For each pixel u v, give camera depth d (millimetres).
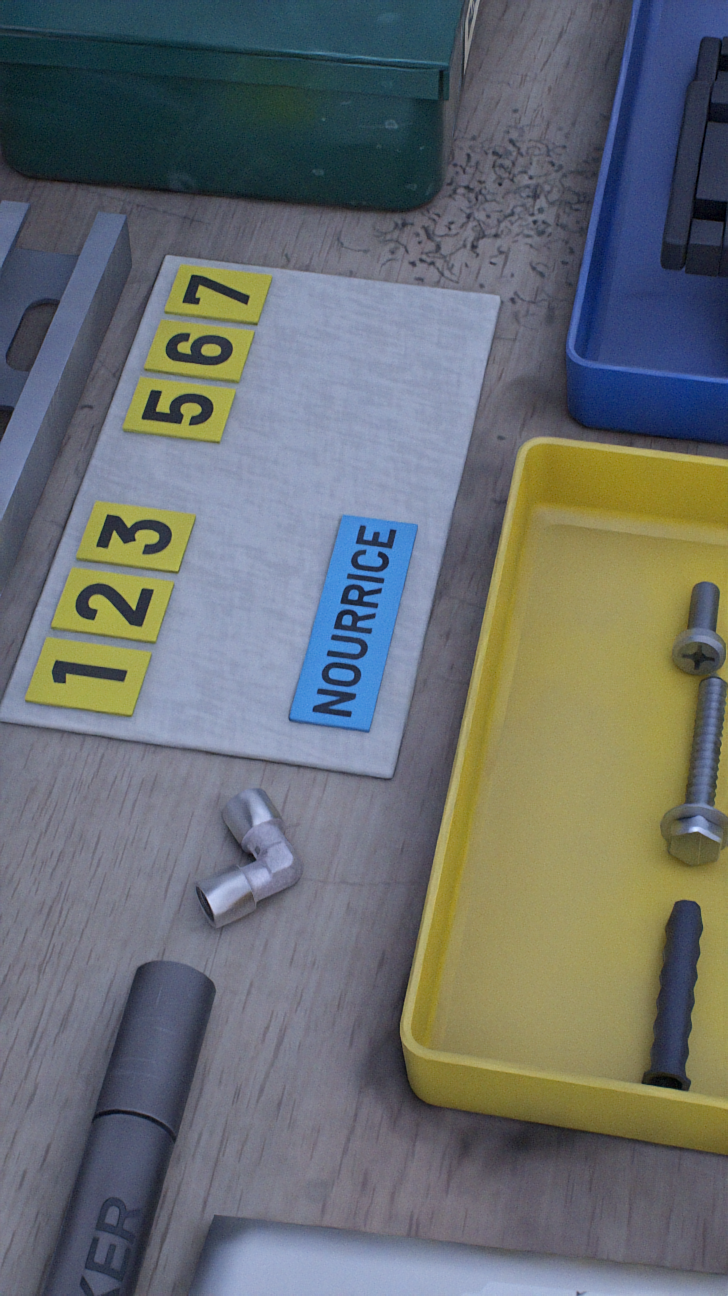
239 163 734
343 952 568
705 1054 546
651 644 625
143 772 603
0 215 713
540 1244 519
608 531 652
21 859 586
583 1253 517
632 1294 502
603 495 648
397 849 587
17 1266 517
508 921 570
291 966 566
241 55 697
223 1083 545
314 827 592
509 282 723
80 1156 534
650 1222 522
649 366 694
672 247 640
